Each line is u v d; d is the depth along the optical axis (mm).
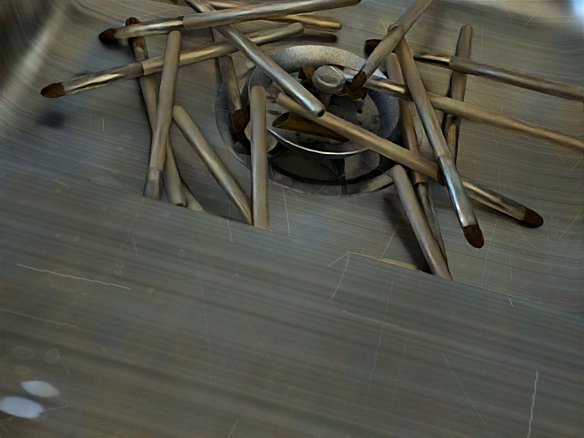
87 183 216
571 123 504
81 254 203
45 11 482
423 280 213
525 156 485
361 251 428
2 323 189
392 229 440
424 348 201
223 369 190
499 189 467
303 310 202
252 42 464
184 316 197
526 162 483
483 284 426
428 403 192
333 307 204
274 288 205
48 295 195
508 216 456
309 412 186
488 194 450
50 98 458
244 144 463
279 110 479
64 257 202
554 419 194
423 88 464
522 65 534
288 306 202
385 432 186
